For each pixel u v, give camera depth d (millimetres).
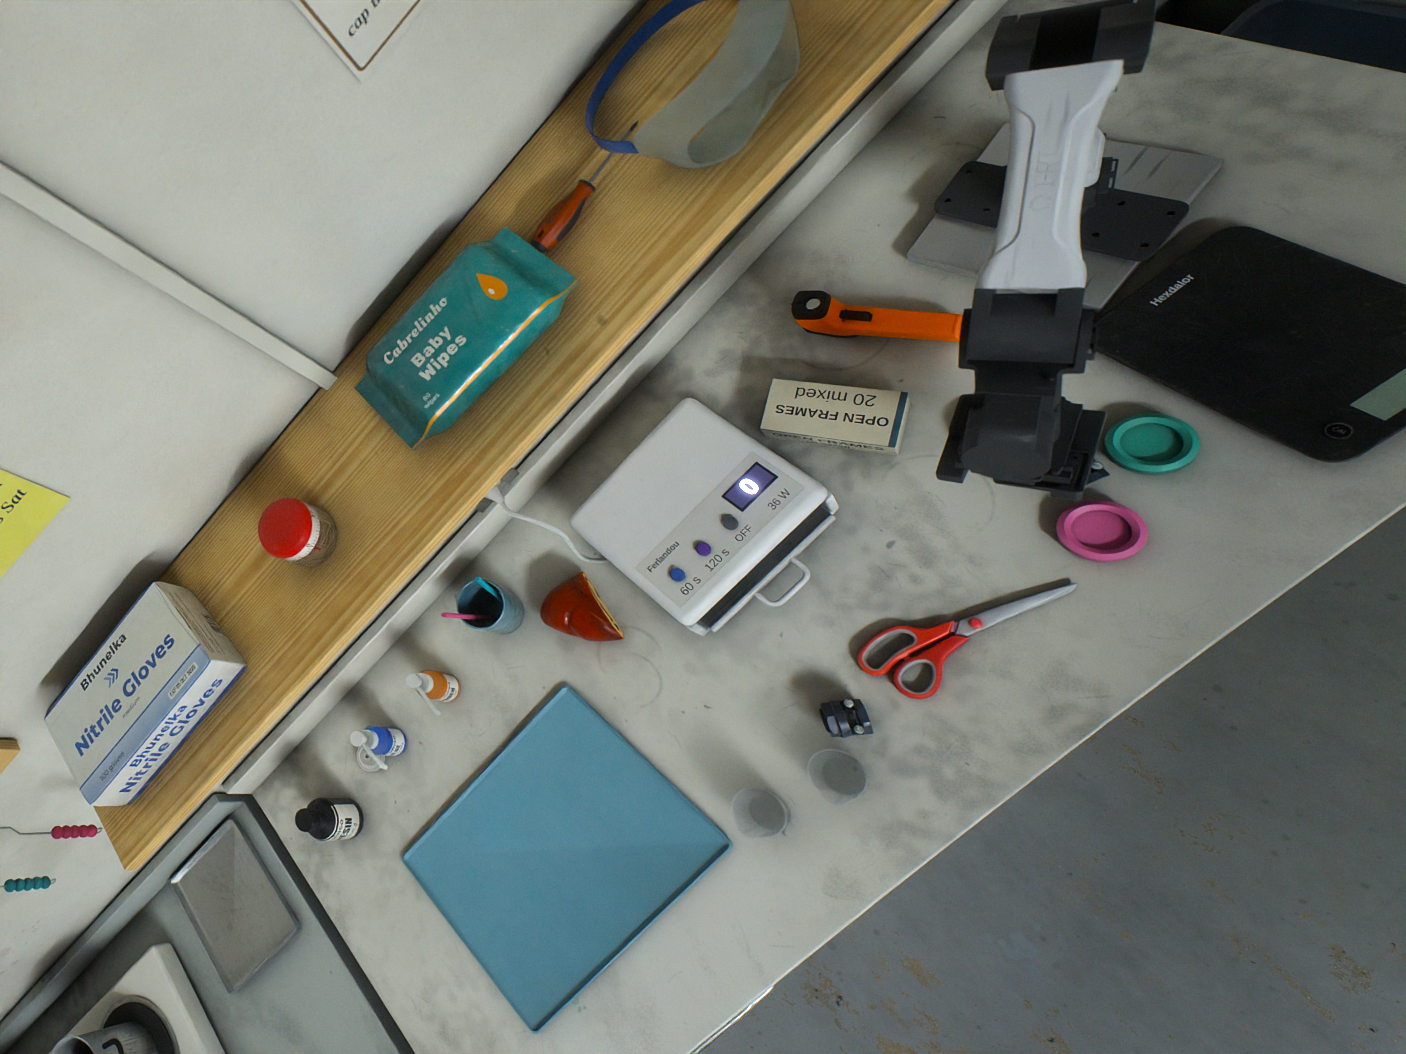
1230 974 1450
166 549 1055
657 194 838
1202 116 1058
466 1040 1239
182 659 938
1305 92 1017
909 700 1058
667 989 1119
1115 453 1003
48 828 1315
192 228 796
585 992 1170
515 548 1392
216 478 1022
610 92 897
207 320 870
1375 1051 1361
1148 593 971
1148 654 959
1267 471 949
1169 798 1530
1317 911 1420
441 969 1283
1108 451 1008
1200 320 995
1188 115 1066
